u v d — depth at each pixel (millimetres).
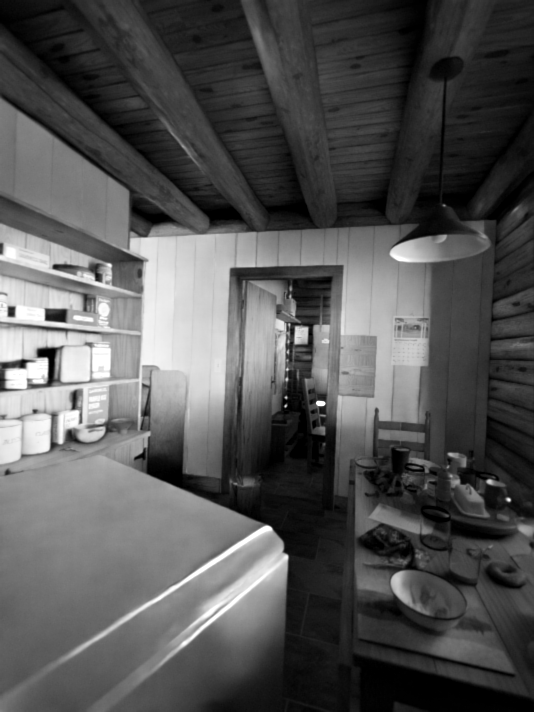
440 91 1369
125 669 470
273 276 3047
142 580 543
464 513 1200
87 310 1999
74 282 1665
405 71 1546
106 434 1994
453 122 1866
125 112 1896
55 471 988
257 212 2773
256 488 2511
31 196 1680
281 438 4155
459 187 2567
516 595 865
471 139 2003
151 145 2195
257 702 706
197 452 3238
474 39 1176
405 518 1253
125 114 1912
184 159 2342
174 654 522
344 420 2889
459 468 1625
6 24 1399
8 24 1398
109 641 450
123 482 929
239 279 3155
